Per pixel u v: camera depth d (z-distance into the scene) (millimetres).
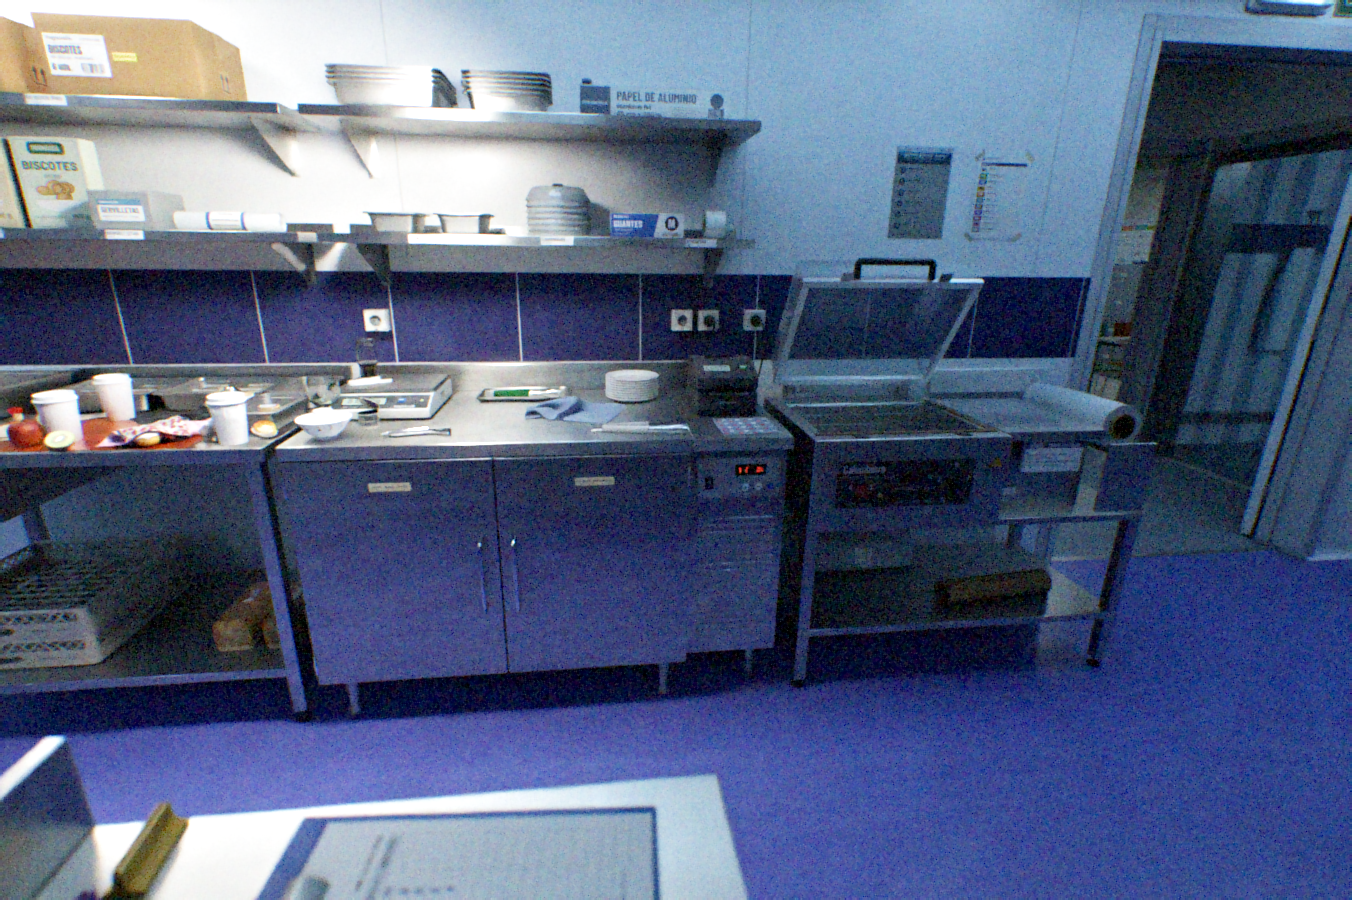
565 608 1908
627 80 2146
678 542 1887
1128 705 2074
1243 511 3672
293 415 1904
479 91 1894
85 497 2344
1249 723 2001
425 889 521
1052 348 2624
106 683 1835
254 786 1720
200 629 2075
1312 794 1739
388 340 2305
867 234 2395
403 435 1778
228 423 1660
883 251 2421
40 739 1873
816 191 2327
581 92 1956
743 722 1977
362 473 1713
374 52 2037
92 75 1735
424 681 2145
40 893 518
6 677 1835
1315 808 1694
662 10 2097
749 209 2318
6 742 1860
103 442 1667
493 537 1813
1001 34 2242
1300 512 3085
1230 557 3107
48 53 1709
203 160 2070
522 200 2219
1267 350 4675
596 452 1774
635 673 2199
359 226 2172
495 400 2187
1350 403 2870
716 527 1938
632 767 1800
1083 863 1533
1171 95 4043
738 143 2197
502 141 2157
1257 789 1753
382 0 1999
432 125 1944
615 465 1792
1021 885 1477
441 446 1717
